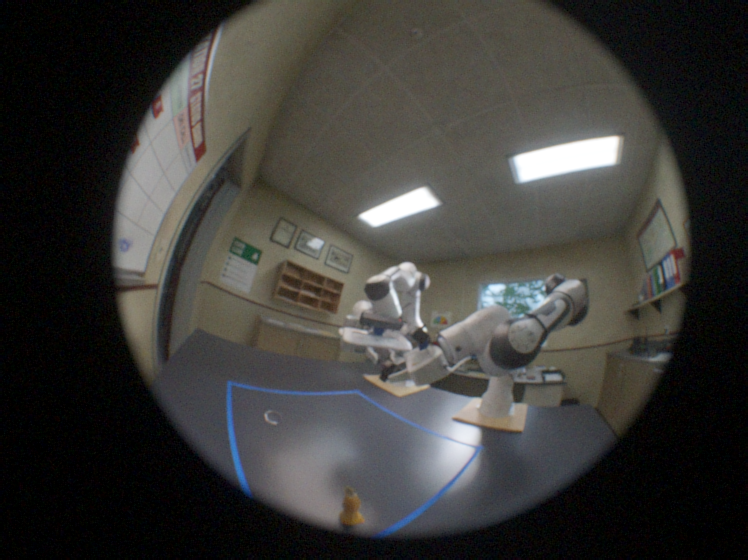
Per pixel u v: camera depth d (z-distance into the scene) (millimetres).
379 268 3396
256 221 1771
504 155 1119
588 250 1584
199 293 942
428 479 146
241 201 1569
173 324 502
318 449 197
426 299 3248
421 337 311
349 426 347
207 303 1108
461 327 352
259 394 314
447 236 2520
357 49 555
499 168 1261
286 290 1995
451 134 1098
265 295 1758
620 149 449
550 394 884
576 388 948
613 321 960
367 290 556
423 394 732
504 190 1470
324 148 1374
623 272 1034
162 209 205
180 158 210
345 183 1822
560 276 435
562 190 1184
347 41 492
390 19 359
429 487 118
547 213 1540
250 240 1690
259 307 1661
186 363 166
